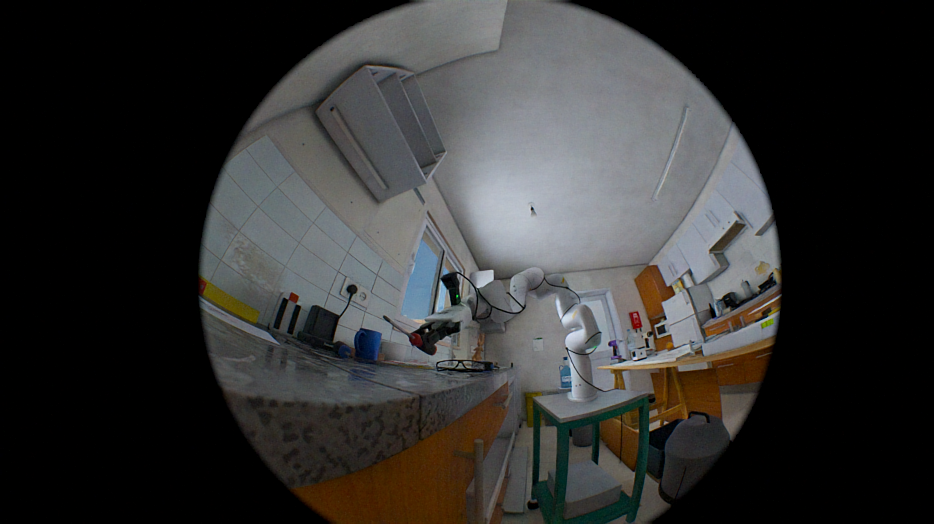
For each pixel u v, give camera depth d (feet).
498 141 3.540
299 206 1.009
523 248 7.687
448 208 5.638
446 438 0.453
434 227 4.730
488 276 7.230
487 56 1.510
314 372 0.223
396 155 1.689
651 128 2.144
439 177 4.500
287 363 0.180
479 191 5.042
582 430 3.214
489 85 2.179
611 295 8.090
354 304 1.847
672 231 5.465
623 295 7.868
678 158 2.478
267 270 0.703
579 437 3.155
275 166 0.563
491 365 1.664
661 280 6.074
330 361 0.465
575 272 9.374
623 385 2.926
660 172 3.243
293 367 0.179
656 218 5.063
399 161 1.779
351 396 0.181
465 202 5.432
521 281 1.961
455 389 0.493
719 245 2.356
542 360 7.463
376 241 2.388
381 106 1.040
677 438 0.729
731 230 1.646
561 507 0.588
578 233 6.601
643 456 0.721
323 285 1.395
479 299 1.708
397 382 0.432
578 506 0.617
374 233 2.339
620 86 1.514
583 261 8.470
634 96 1.583
